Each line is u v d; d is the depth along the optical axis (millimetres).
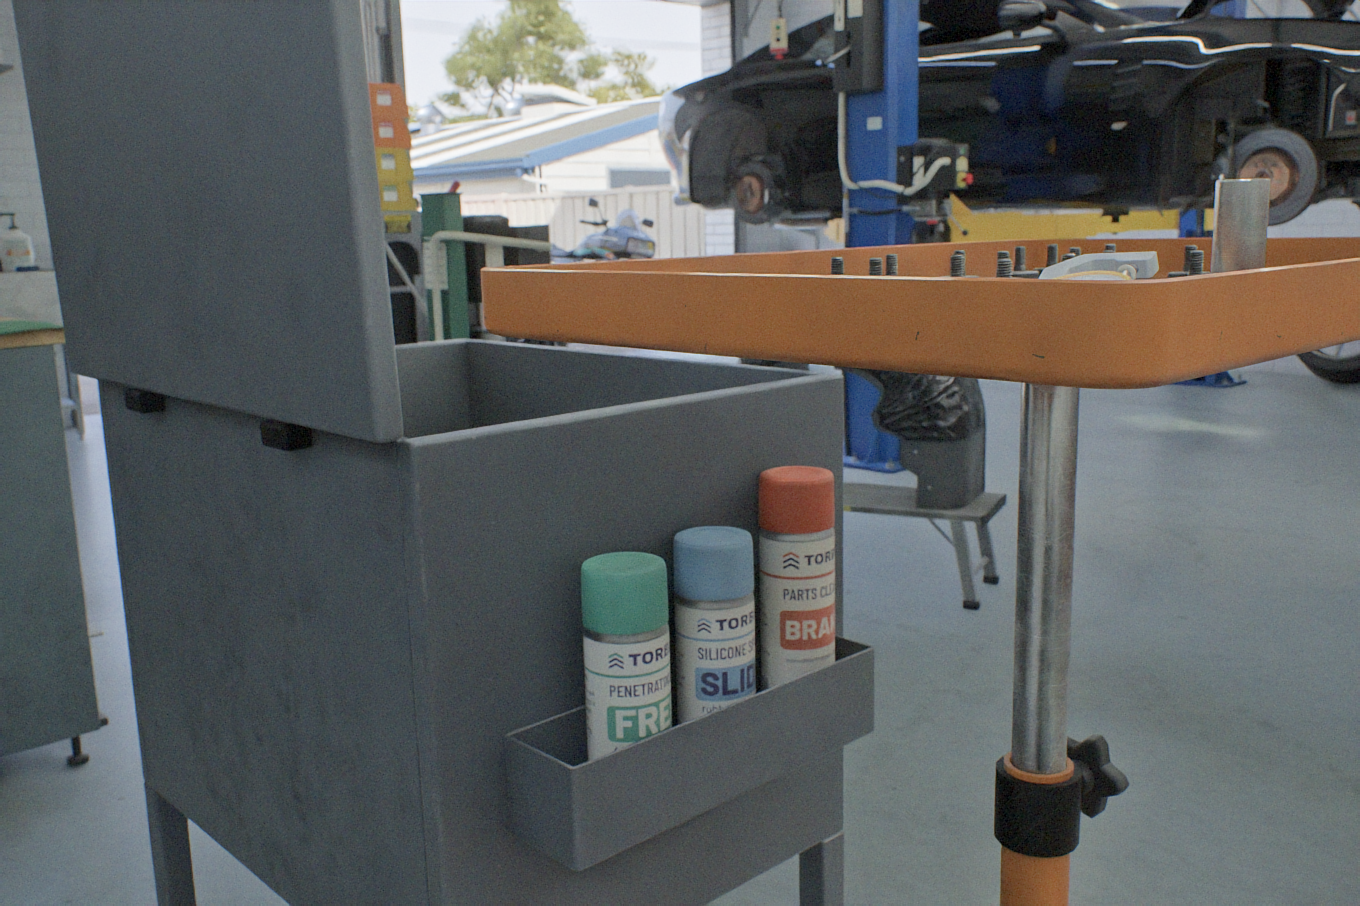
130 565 1299
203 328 994
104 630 3383
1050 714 732
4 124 6620
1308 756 2422
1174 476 4976
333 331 831
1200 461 5256
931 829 2172
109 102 1054
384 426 816
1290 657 2954
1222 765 2392
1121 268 518
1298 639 3075
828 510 1034
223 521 1094
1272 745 2475
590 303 581
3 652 2383
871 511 3445
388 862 952
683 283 532
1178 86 4754
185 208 976
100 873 2095
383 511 874
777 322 495
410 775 903
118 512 1302
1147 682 2821
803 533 1027
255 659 1087
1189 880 1986
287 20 799
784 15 10505
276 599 1034
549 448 912
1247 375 7885
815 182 6215
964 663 2969
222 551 1106
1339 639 3067
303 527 975
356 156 779
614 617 890
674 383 1293
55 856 2157
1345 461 5181
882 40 4993
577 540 942
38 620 2419
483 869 918
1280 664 2910
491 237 3332
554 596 933
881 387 3390
